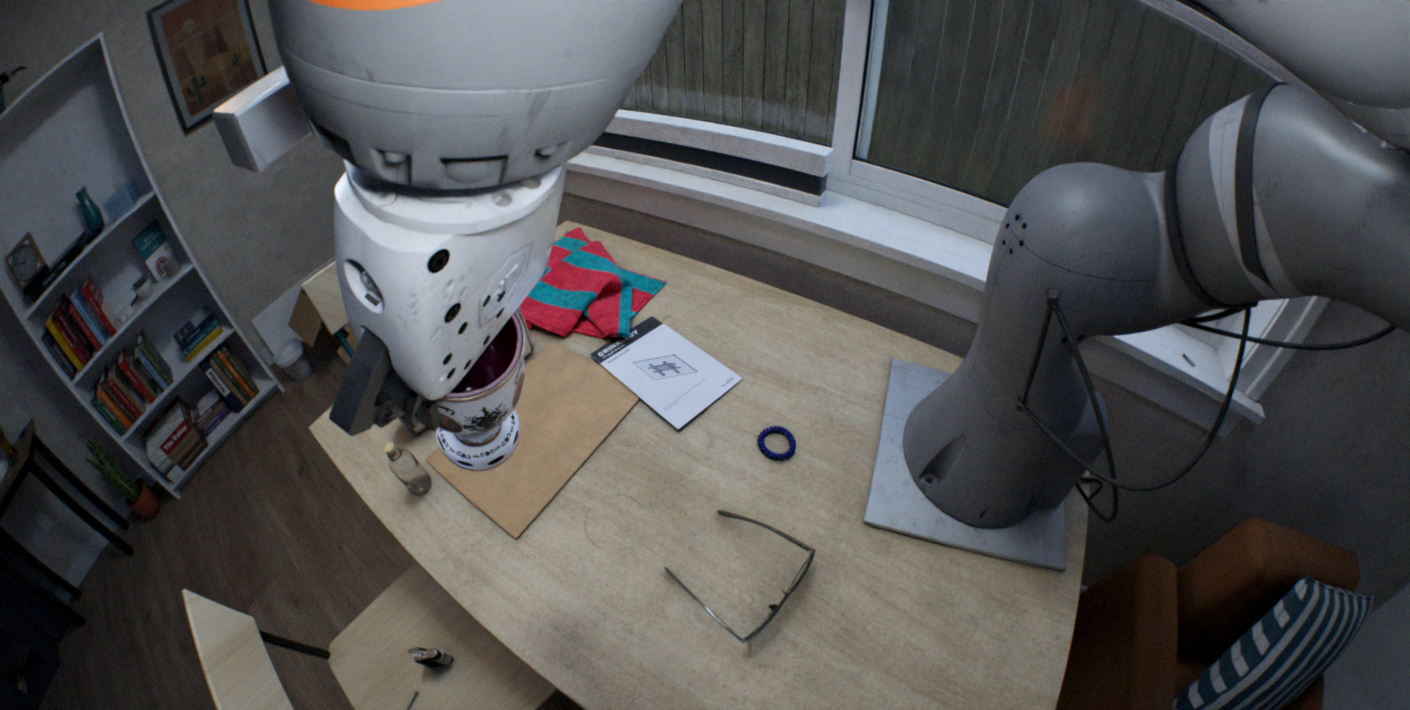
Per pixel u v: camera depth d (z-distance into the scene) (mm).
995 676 403
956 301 758
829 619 483
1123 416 675
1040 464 471
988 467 497
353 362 155
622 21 75
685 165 930
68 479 788
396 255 116
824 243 844
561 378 754
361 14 52
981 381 480
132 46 700
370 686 621
